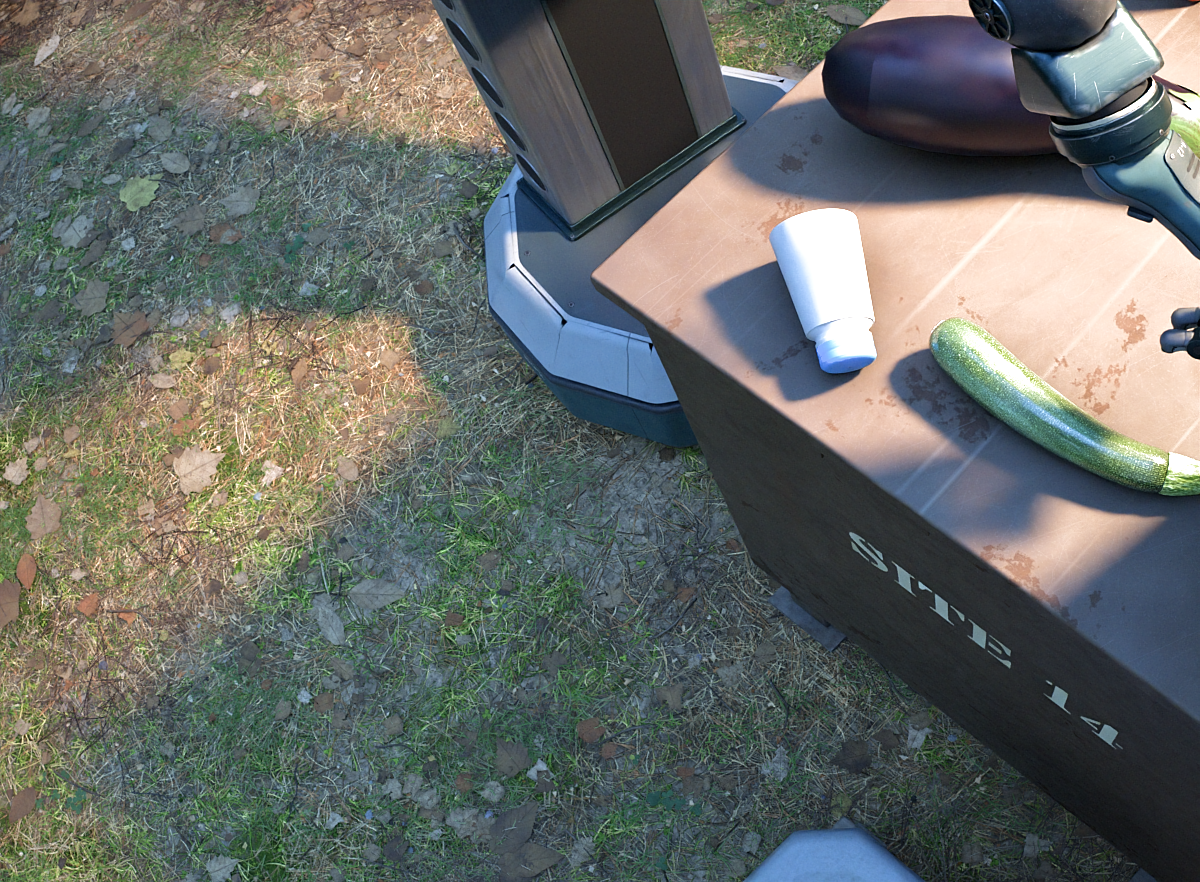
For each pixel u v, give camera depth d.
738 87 1.823
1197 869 1.170
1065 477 0.864
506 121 1.617
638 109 1.662
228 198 2.298
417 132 2.260
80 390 2.194
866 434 0.911
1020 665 1.065
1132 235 0.928
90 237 2.340
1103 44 0.655
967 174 0.982
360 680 1.847
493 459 1.950
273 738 1.840
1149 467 0.822
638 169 1.752
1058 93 0.657
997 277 0.939
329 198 2.242
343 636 1.881
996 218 0.960
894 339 0.937
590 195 1.737
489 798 1.731
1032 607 0.849
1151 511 0.839
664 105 1.684
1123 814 1.220
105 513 2.072
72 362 2.223
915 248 0.965
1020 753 1.356
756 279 0.984
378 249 2.168
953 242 0.960
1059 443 0.846
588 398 1.785
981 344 0.875
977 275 0.944
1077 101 0.654
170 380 2.153
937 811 1.592
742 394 0.965
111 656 1.958
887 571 1.150
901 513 0.963
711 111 1.749
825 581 1.391
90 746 1.898
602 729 1.737
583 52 1.529
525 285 1.765
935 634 1.207
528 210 1.813
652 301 0.997
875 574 1.194
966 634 1.119
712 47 1.653
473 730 1.777
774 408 0.937
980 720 1.373
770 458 1.137
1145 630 0.807
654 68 1.620
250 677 1.887
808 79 1.054
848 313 0.903
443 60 2.322
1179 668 0.792
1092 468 0.839
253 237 2.244
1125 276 0.916
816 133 1.029
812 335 0.921
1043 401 0.851
